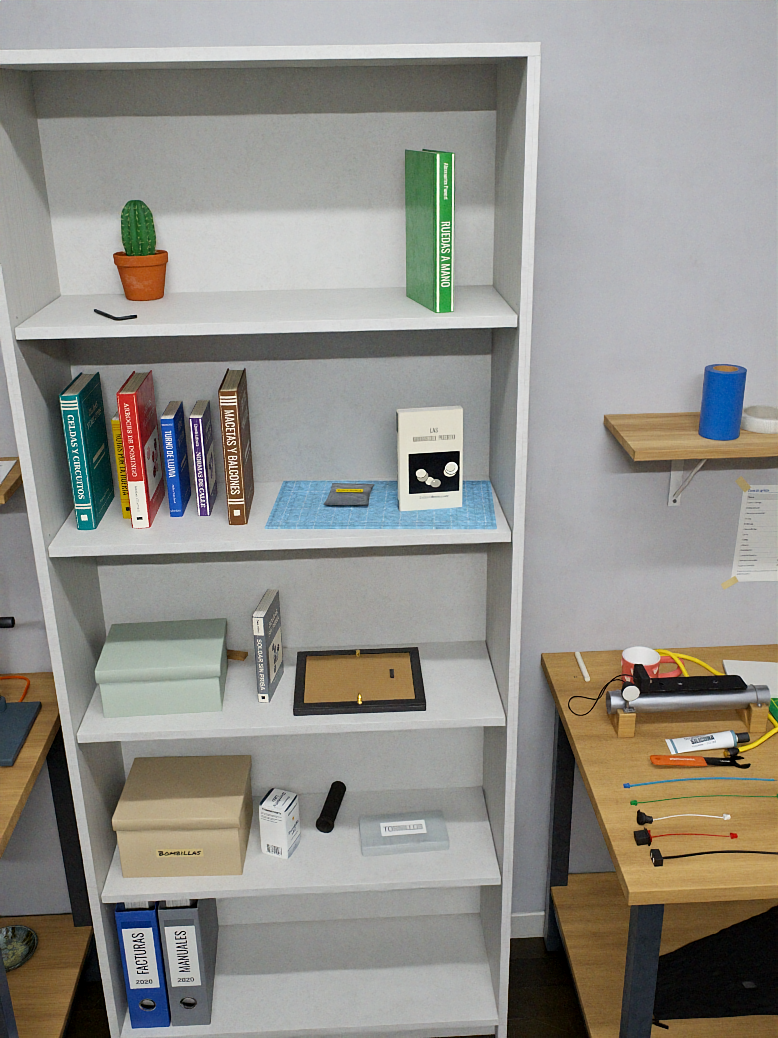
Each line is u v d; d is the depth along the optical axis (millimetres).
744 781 1721
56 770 2098
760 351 1921
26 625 2057
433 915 2362
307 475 1954
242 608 2052
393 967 2222
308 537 1699
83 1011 2234
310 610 2061
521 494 1670
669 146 1778
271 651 1894
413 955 2252
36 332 1548
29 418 1608
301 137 1731
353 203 1775
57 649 1733
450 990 2162
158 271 1728
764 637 2150
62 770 2099
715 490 2021
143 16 1664
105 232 1773
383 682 1926
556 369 1915
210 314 1619
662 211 1818
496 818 2024
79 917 2240
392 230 1795
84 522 1737
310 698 1879
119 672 1821
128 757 2168
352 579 2040
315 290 1811
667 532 2050
